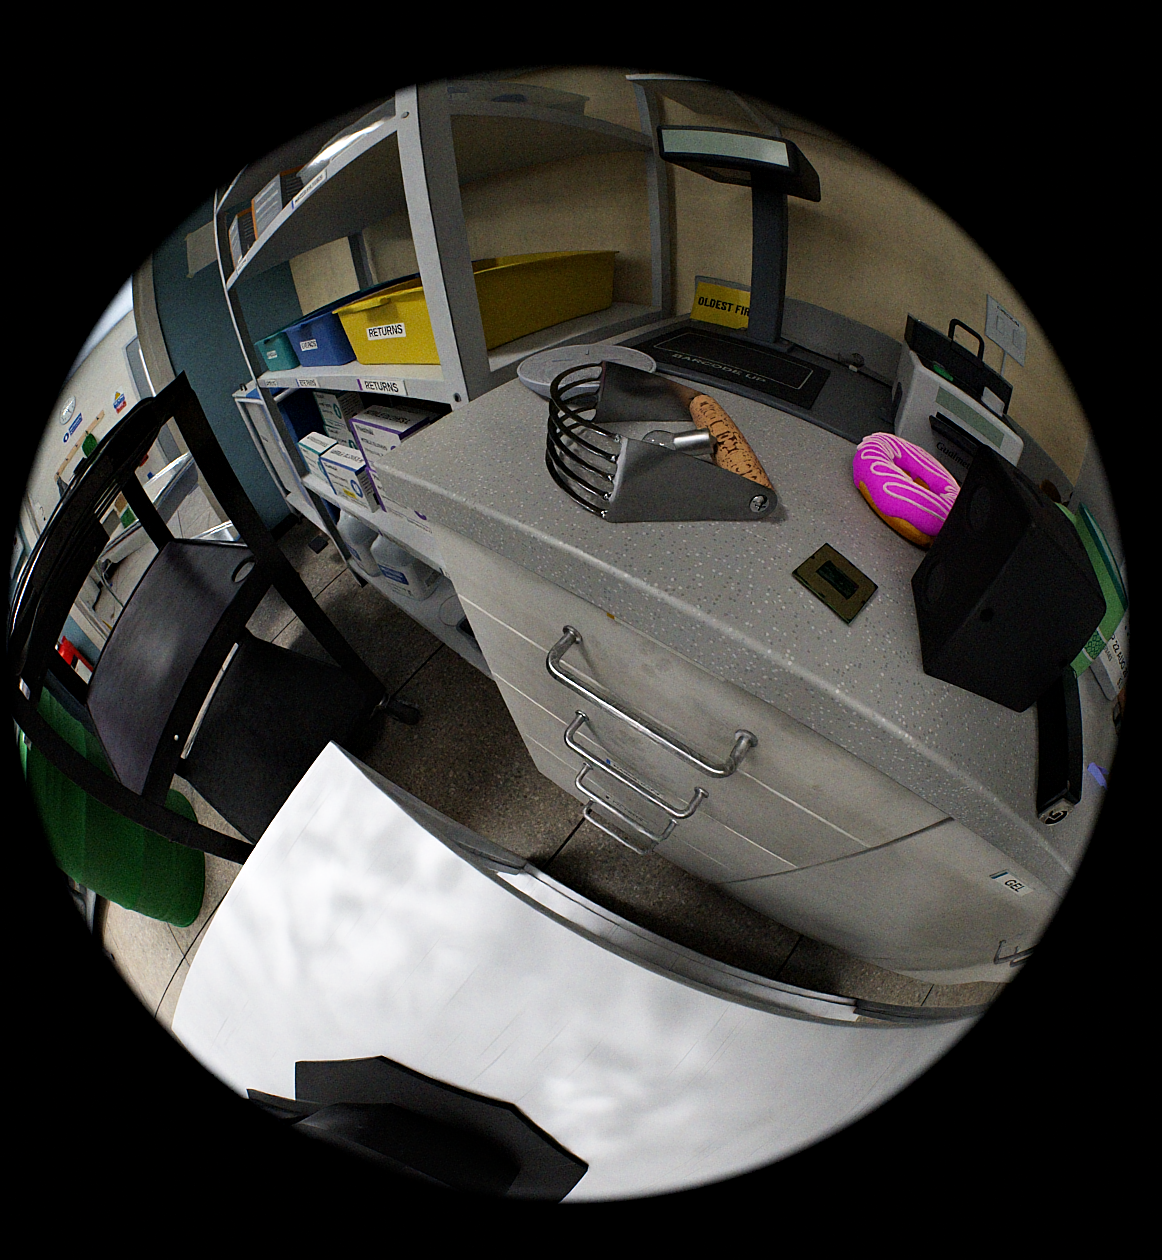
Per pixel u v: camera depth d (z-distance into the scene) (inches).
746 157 5.01
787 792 10.95
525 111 5.21
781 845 14.13
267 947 6.47
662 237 16.32
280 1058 3.97
